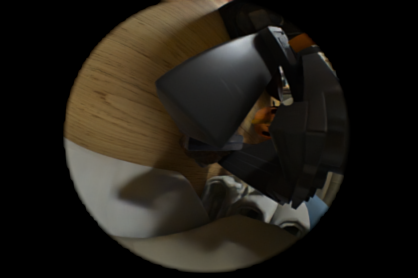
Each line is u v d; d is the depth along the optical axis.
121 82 0.056
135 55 0.057
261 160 0.080
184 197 0.053
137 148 0.074
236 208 0.092
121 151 0.064
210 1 0.080
